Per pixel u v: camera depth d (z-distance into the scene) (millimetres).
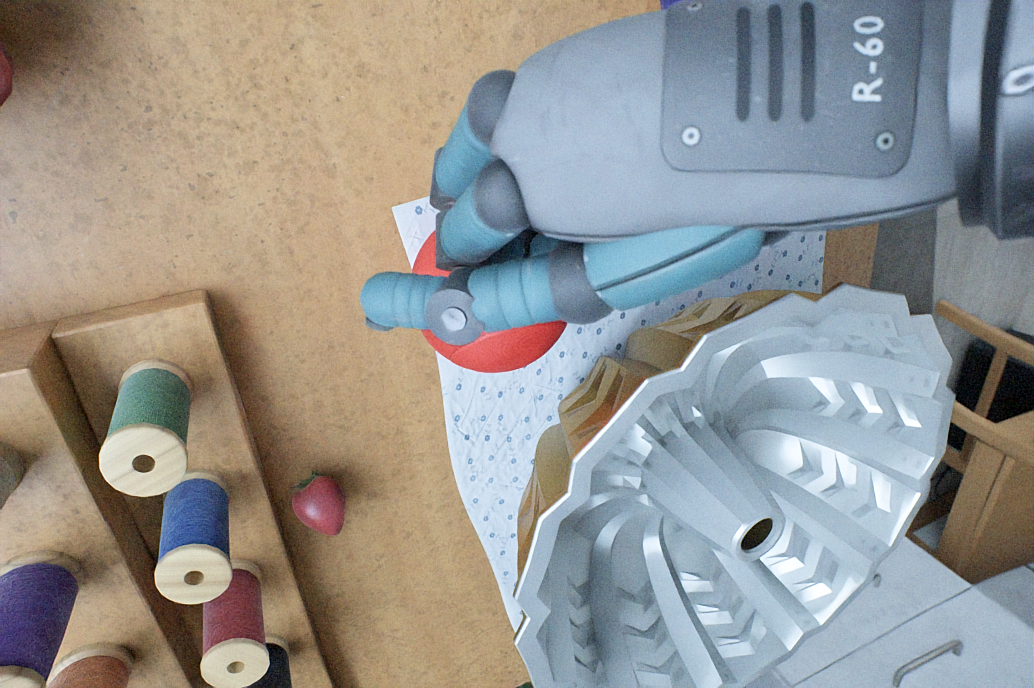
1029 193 88
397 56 238
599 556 387
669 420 346
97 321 225
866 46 97
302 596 317
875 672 1015
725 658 379
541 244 173
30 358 202
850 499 383
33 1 194
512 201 120
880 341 310
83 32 199
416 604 364
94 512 225
